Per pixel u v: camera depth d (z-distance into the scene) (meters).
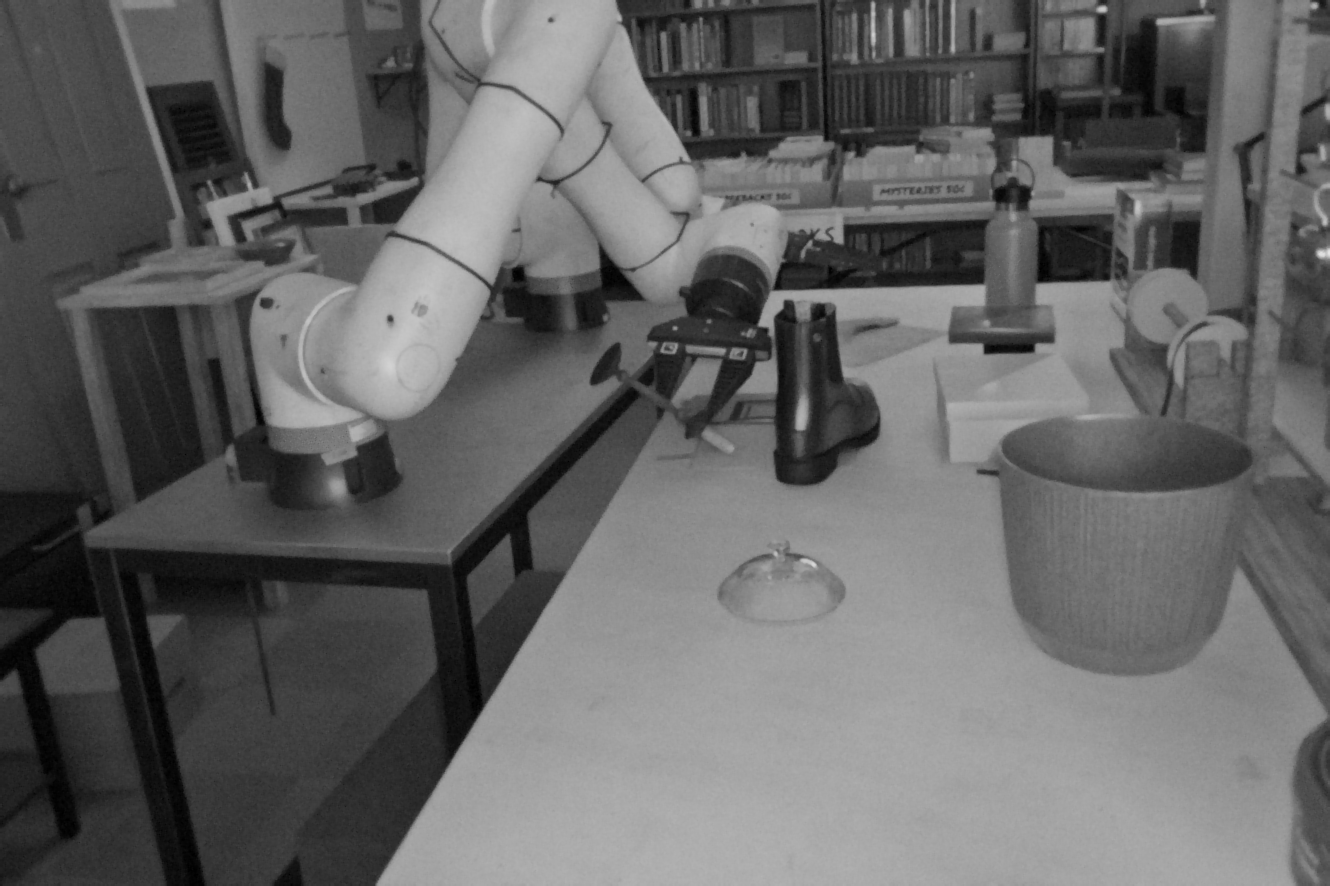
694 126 5.879
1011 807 0.814
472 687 1.321
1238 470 0.971
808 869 0.768
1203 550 0.901
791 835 0.801
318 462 1.391
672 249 1.671
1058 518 0.918
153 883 1.978
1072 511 0.907
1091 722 0.902
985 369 1.531
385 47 5.418
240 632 2.821
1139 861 0.754
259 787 2.217
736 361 1.491
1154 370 1.672
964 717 0.920
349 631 2.788
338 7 4.802
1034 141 3.348
